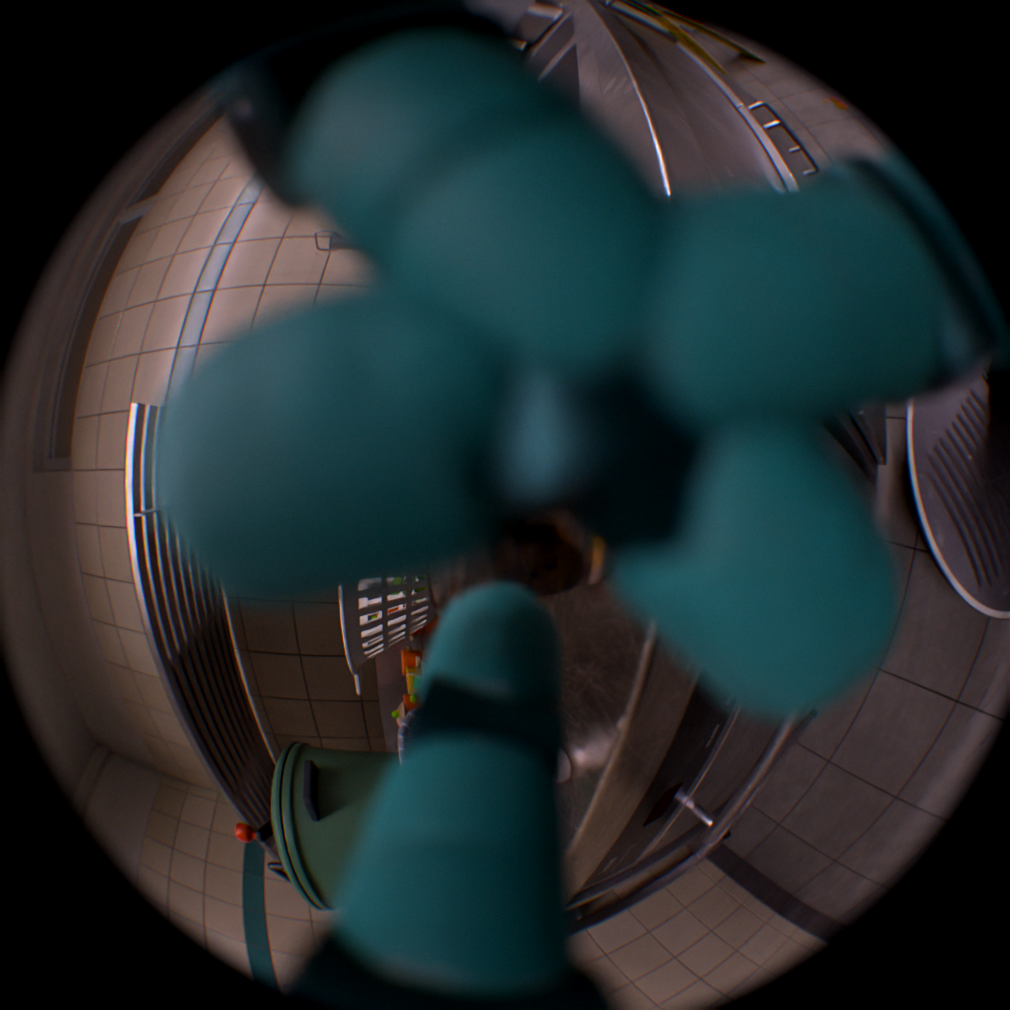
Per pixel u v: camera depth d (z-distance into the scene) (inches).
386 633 12.13
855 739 14.84
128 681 16.67
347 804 10.93
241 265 18.04
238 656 23.85
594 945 12.08
